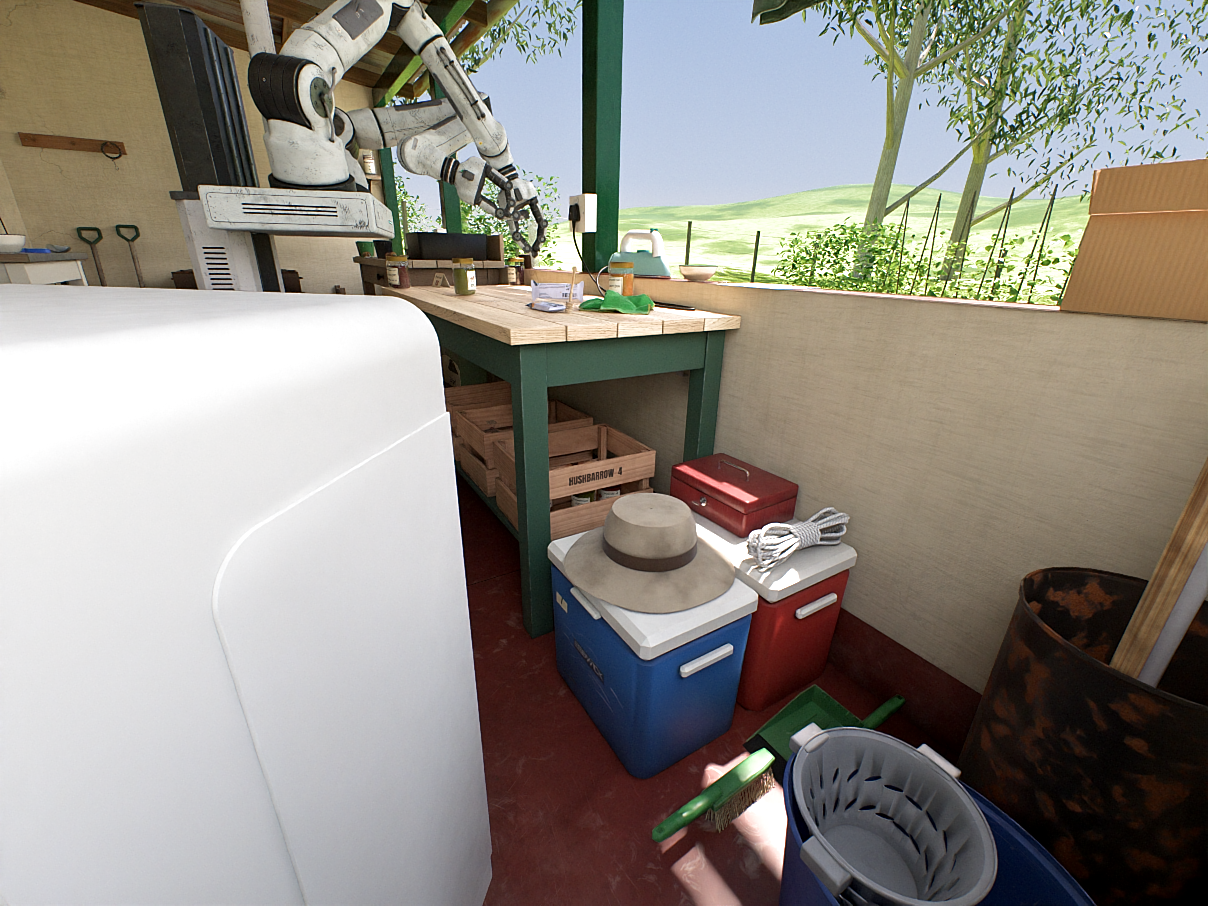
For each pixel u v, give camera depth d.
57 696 0.202
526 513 1.178
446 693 0.546
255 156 4.128
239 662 0.281
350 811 0.393
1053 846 0.635
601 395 1.961
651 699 0.880
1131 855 0.585
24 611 0.190
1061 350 0.775
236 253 1.167
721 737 1.051
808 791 0.695
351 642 0.378
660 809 0.912
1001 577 0.898
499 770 0.976
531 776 0.966
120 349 0.235
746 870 0.824
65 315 0.300
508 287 2.196
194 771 0.264
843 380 1.089
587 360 1.136
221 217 1.041
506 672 1.204
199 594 0.259
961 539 0.943
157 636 0.239
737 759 1.006
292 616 0.317
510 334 0.993
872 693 1.165
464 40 3.480
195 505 0.253
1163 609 0.513
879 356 1.014
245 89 3.973
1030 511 0.844
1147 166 0.654
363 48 1.122
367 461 0.379
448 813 0.576
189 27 1.030
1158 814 0.558
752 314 1.266
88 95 3.570
